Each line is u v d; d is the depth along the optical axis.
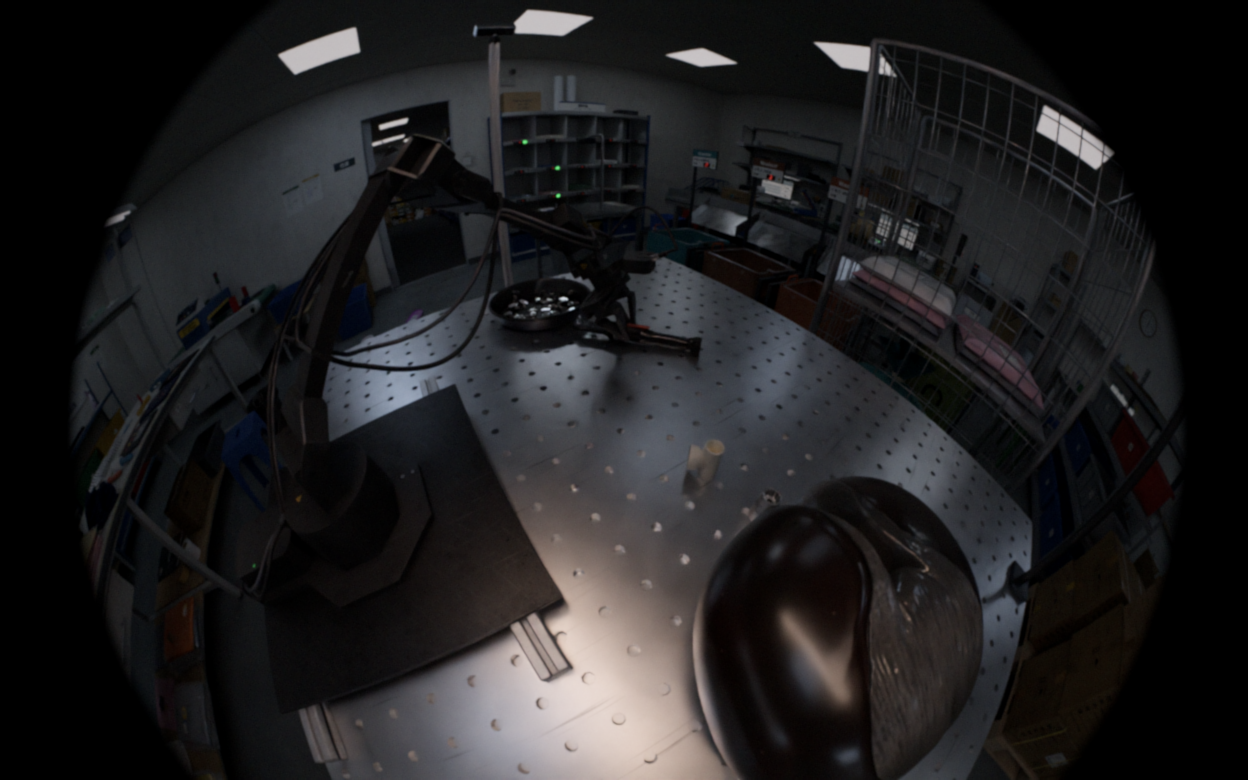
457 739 0.197
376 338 0.682
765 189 3.902
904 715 0.101
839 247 0.699
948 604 0.136
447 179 0.228
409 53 1.179
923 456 0.472
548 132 2.901
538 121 2.737
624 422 0.500
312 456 0.201
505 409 0.511
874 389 0.606
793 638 0.156
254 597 0.181
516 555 0.312
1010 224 1.459
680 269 0.997
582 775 0.190
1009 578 0.274
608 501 0.405
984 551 0.322
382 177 0.187
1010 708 0.395
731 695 0.158
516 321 0.641
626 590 0.328
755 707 0.143
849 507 0.228
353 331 2.347
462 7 0.768
